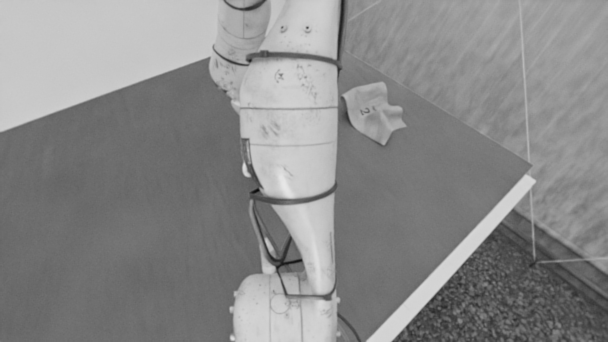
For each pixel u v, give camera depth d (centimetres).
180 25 109.3
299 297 31.4
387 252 73.6
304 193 28.6
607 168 137.2
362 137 98.1
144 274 67.9
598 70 137.8
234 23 41.7
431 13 179.4
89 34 93.4
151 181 83.9
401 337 132.3
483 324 136.9
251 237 74.6
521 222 160.4
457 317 138.4
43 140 91.7
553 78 147.2
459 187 87.0
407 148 95.9
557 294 146.6
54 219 75.3
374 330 62.7
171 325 61.6
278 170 28.0
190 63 120.4
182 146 92.5
